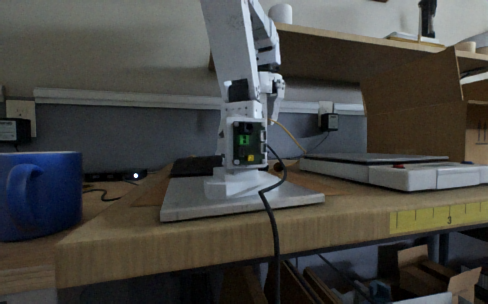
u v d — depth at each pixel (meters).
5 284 0.159
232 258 0.153
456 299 0.739
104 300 0.671
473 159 0.388
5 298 0.225
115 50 0.655
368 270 0.945
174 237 0.142
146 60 0.679
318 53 0.600
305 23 0.823
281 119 0.809
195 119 0.725
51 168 0.217
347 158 0.327
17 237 0.204
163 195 0.237
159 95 0.686
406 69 0.452
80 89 0.635
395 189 0.266
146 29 0.676
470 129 0.382
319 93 0.849
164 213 0.151
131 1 0.662
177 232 0.143
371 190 0.261
